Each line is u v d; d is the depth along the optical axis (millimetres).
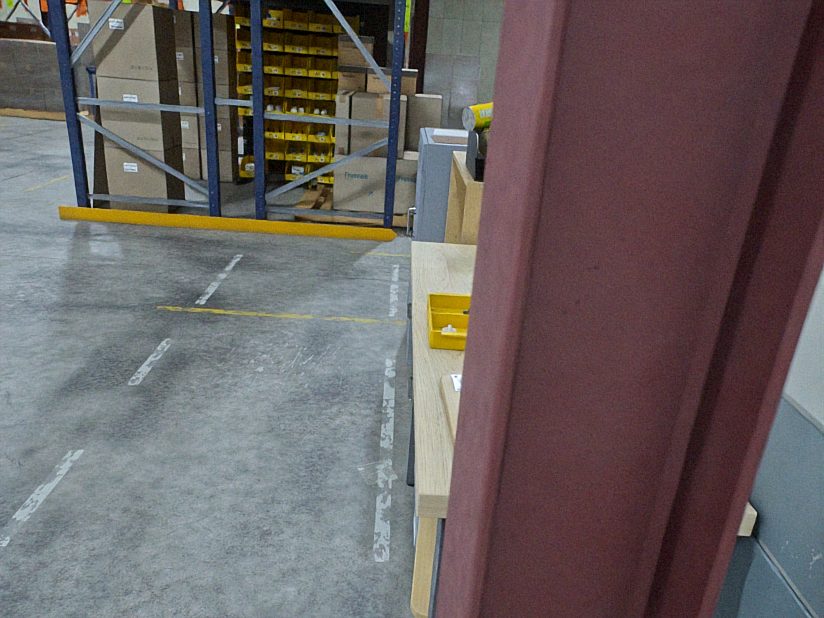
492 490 379
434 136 2829
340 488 2225
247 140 6948
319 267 4425
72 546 1901
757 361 368
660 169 383
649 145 378
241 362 3041
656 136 376
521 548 487
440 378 1178
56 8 4696
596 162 381
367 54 4848
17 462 2243
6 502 2056
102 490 2136
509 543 485
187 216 5069
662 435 451
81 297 3635
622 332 422
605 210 392
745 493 381
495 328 371
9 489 2113
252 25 4741
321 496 2179
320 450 2425
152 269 4145
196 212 5559
